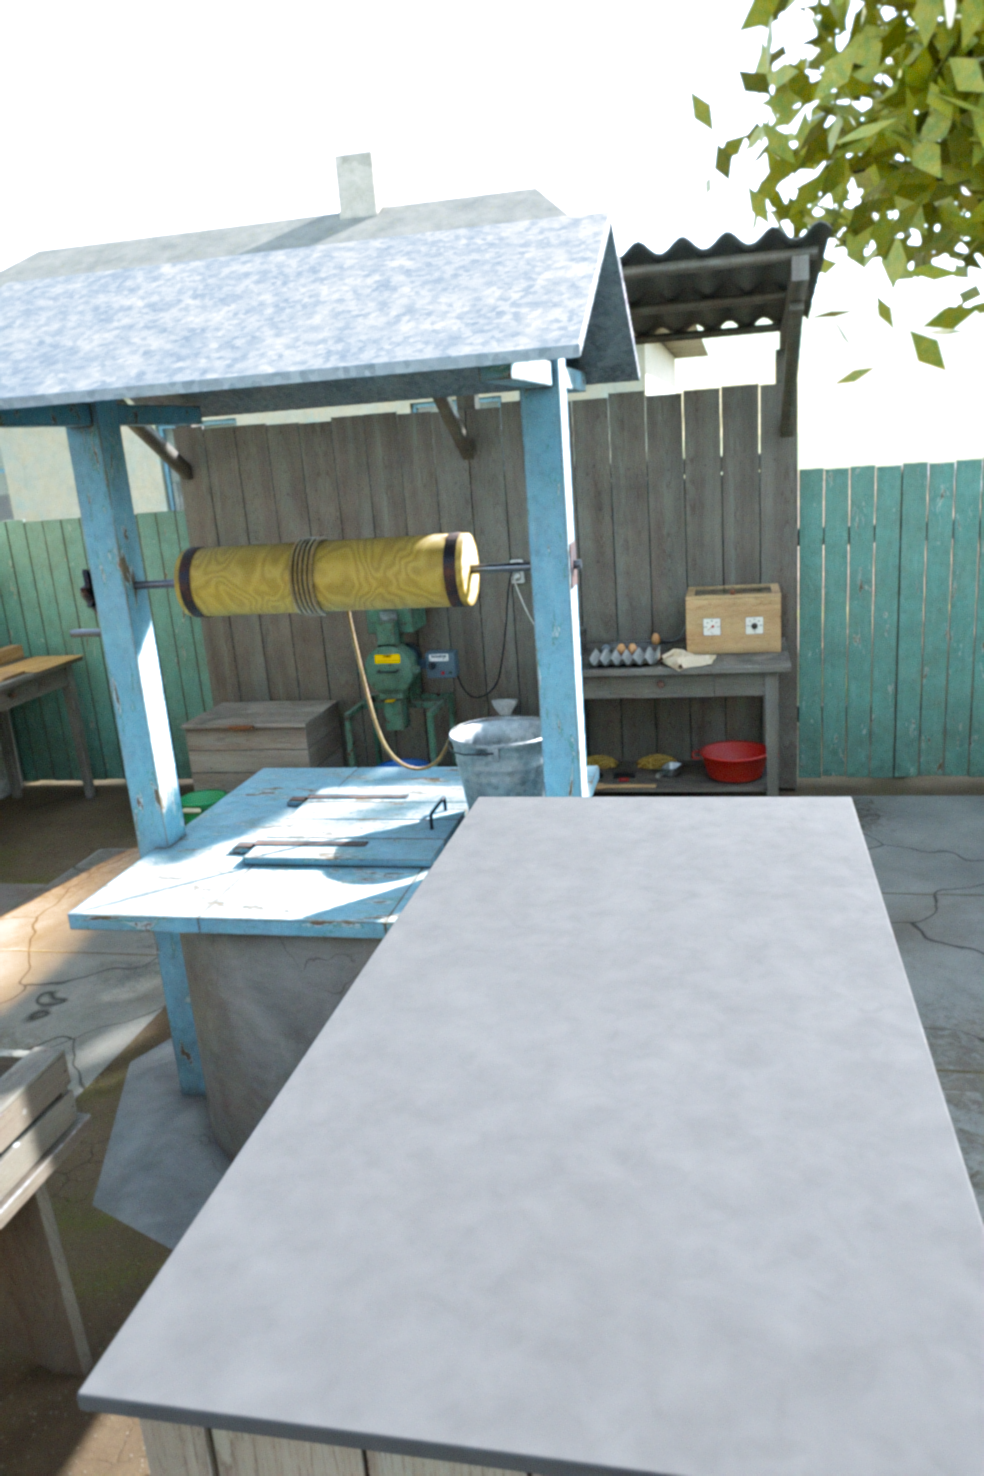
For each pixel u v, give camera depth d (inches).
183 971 115.84
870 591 195.45
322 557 98.83
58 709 238.02
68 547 226.45
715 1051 42.47
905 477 188.92
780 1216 33.47
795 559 190.94
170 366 77.71
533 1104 39.99
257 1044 99.51
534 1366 28.76
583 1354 29.02
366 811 115.90
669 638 199.55
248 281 89.35
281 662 217.19
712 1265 31.73
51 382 79.15
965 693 197.00
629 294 162.97
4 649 223.59
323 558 98.76
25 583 230.96
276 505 208.14
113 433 102.90
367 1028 46.07
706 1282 31.12
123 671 107.15
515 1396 27.90
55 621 232.06
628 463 192.33
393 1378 28.72
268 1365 29.43
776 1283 30.90
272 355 76.13
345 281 85.45
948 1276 30.69
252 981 97.44
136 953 156.44
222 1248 33.90
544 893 58.22
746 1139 37.16
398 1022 46.36
